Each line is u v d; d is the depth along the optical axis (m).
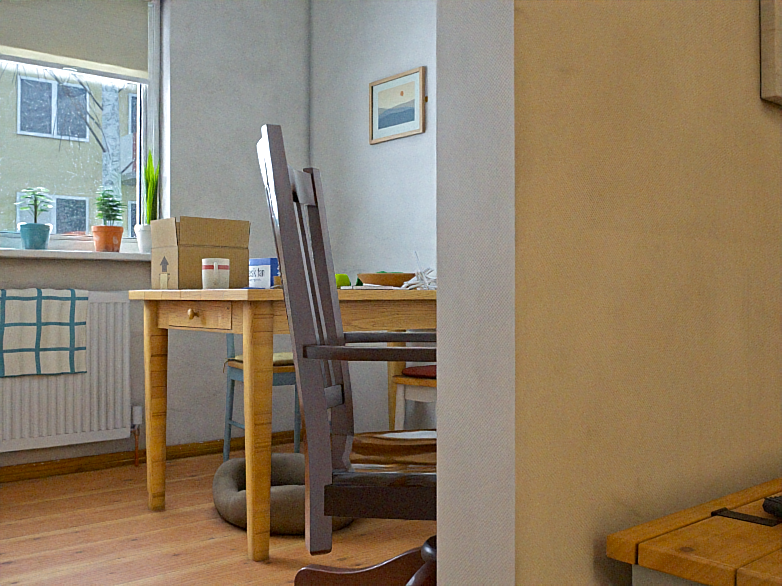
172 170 3.575
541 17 0.878
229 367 3.318
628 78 0.985
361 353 1.311
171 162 3.572
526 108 0.861
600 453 0.944
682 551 0.851
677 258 1.056
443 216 0.930
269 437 2.202
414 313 2.568
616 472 0.965
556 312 0.892
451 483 0.919
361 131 3.731
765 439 1.218
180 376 3.596
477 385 0.888
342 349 1.319
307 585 1.706
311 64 4.045
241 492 2.474
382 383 3.610
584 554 0.924
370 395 3.675
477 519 0.887
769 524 0.943
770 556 0.832
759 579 0.777
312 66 4.038
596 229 0.940
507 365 0.854
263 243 3.876
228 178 3.755
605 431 0.950
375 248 3.650
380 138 3.595
